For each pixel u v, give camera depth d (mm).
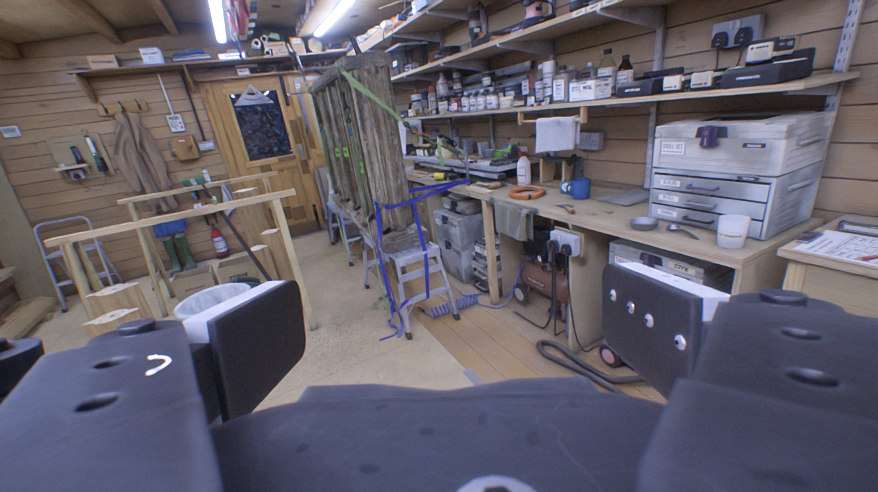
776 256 1206
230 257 4310
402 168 2282
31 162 3449
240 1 2000
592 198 1891
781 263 1238
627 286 85
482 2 2357
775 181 1124
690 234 1294
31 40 3214
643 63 1696
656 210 1485
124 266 3984
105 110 3528
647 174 1806
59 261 3533
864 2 1086
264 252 2551
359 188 2671
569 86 1763
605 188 2033
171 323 63
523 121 2016
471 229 2774
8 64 3219
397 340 2305
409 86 3723
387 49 3299
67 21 3004
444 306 2477
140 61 3495
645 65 1691
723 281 1405
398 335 2353
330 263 3697
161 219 1992
